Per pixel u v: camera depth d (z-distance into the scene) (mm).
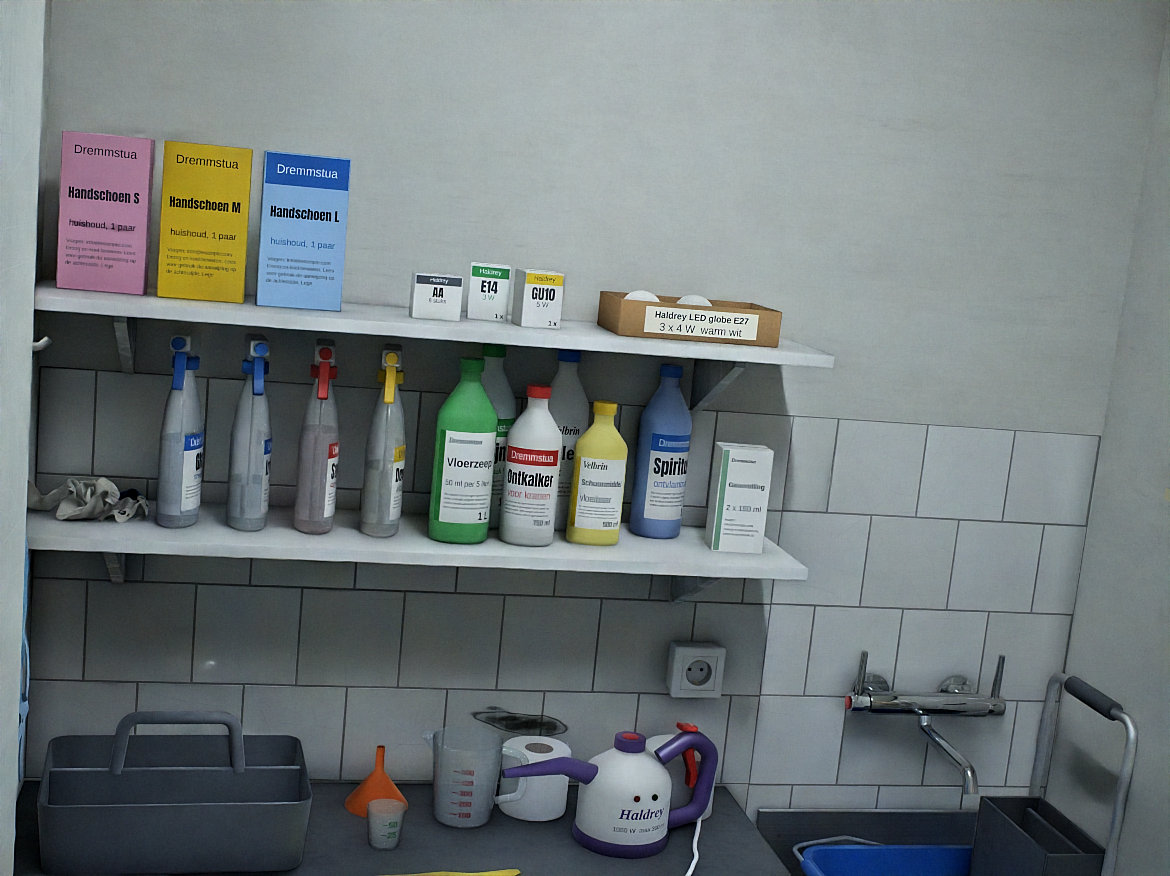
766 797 2440
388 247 2157
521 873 2039
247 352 2002
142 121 2058
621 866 2090
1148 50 2343
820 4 2223
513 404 2153
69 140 1920
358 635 2246
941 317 2353
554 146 2180
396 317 2007
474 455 2044
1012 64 2301
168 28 2043
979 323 2368
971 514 2424
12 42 660
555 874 2046
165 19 2040
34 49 718
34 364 2047
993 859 2322
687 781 2208
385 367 2032
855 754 2460
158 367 2121
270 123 2093
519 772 2085
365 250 2151
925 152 2298
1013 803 2383
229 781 2045
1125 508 2374
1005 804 2381
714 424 2302
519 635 2299
